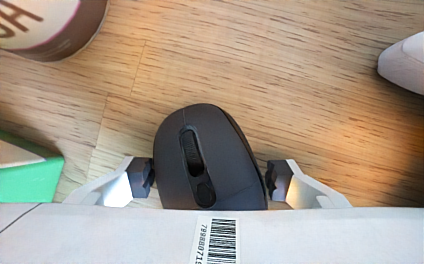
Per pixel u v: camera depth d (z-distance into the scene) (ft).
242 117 0.403
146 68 0.417
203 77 0.408
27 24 0.315
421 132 0.376
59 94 0.434
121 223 0.176
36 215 0.179
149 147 0.418
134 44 0.418
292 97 0.395
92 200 0.233
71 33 0.375
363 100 0.383
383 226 0.177
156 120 0.416
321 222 0.182
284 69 0.395
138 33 0.417
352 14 0.382
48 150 0.419
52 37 0.357
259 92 0.400
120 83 0.422
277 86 0.397
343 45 0.385
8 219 0.175
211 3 0.404
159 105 0.416
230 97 0.404
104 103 0.425
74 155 0.433
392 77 0.332
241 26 0.400
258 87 0.400
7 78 0.443
